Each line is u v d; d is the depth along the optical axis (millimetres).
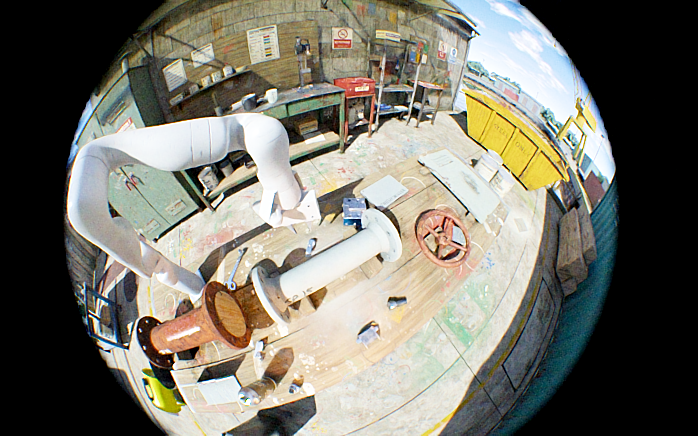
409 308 521
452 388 714
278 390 349
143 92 470
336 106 2244
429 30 1528
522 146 1732
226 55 943
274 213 351
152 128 104
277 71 1415
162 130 115
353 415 679
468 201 727
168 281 357
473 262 601
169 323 291
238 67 1134
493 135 2213
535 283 1096
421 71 2304
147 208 1072
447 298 529
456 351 917
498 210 763
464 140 2684
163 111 916
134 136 84
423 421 558
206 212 1677
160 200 1163
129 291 919
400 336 468
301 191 404
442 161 891
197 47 668
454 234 674
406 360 938
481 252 625
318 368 410
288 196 352
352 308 528
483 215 680
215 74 967
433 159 900
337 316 512
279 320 370
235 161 1827
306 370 404
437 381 789
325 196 795
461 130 2953
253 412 608
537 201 1874
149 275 270
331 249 499
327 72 1749
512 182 1357
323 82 1709
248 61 1142
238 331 367
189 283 454
